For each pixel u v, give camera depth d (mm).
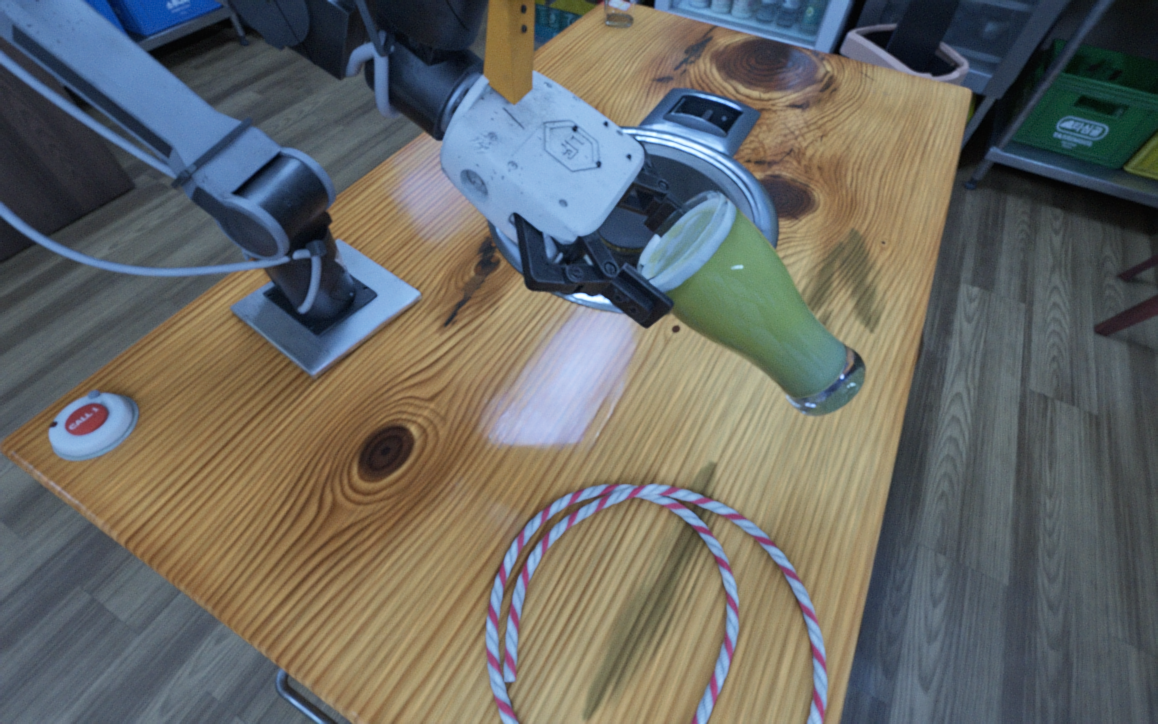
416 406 505
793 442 496
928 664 1031
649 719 364
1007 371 1464
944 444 1321
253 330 553
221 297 578
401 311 569
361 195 690
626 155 337
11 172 1511
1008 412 1384
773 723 365
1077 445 1332
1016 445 1326
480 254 632
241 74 2287
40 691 958
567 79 890
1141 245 1805
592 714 365
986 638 1062
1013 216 1876
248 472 460
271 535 429
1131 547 1182
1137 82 1809
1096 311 1612
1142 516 1226
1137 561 1164
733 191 728
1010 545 1175
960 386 1429
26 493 1172
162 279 1564
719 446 491
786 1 1842
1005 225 1845
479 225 663
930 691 1004
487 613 400
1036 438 1340
